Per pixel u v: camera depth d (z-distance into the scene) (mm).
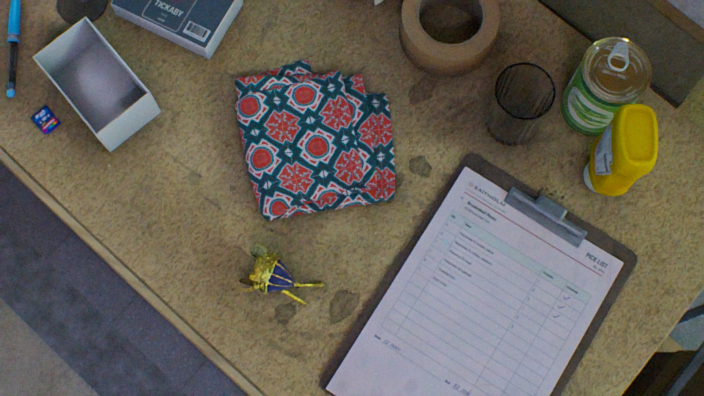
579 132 1008
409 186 999
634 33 1329
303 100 1007
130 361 1744
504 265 971
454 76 1029
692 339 1746
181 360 1744
